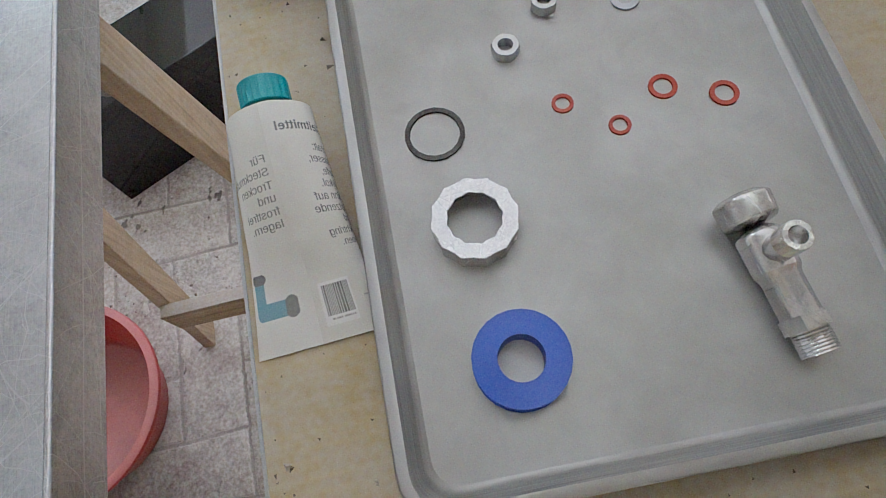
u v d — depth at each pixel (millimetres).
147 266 872
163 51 1148
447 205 363
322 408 346
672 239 361
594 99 400
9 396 289
